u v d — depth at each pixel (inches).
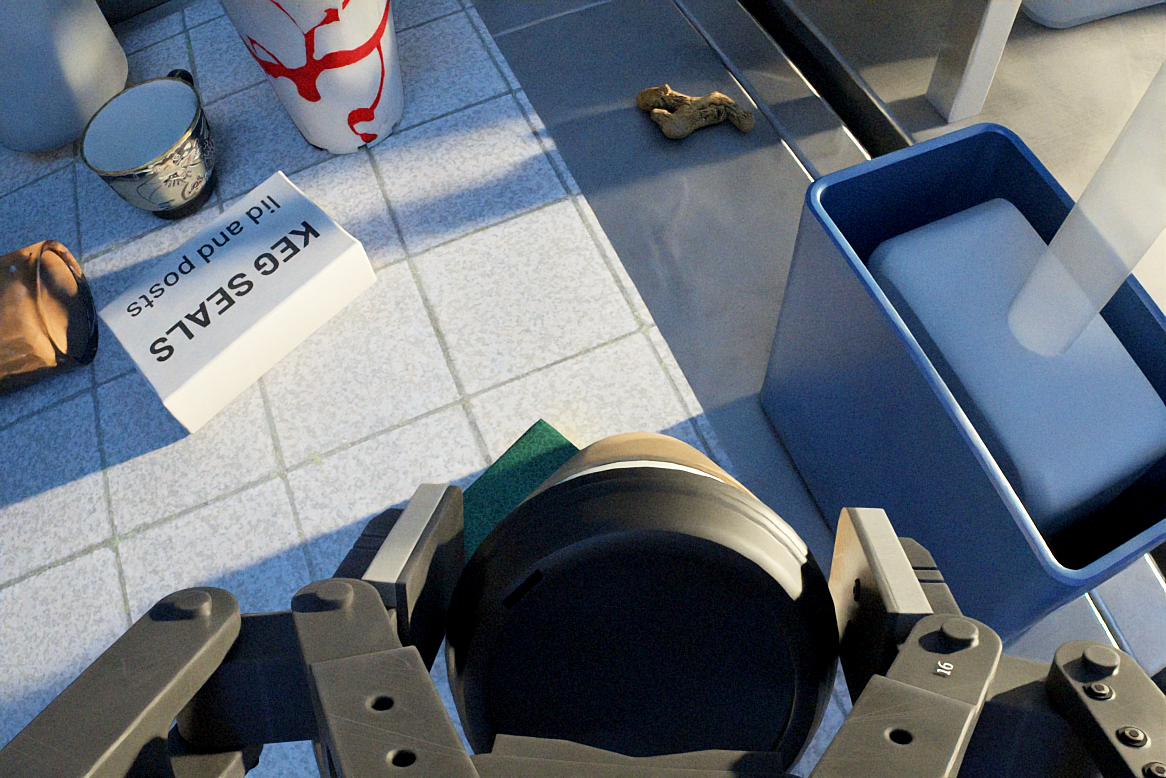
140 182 15.42
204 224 17.04
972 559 9.07
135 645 4.03
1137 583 12.41
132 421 15.04
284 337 14.96
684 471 5.57
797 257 10.66
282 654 4.38
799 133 17.04
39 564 13.86
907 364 8.99
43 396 15.46
